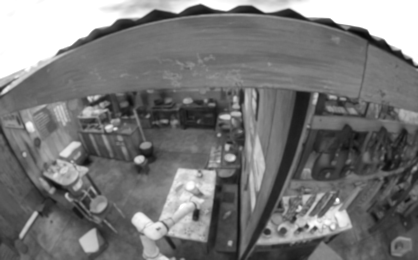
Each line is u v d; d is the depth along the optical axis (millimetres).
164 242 1996
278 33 203
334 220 1317
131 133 3303
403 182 1476
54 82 298
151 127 5178
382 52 160
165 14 287
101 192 2794
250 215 1262
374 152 529
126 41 237
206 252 1782
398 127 482
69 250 1494
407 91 170
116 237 1966
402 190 959
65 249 1478
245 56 232
